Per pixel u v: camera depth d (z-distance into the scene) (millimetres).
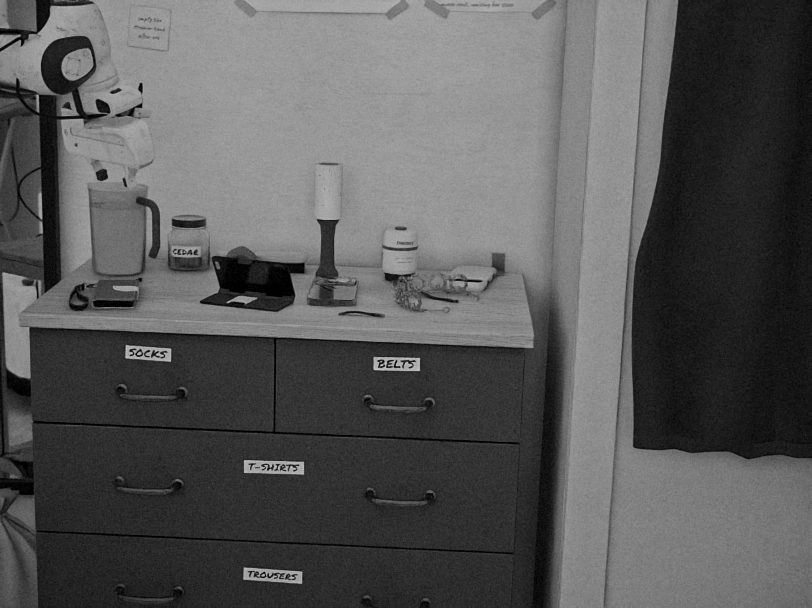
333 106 2650
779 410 2074
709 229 2012
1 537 2719
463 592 2368
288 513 2347
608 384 2145
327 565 2366
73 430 2328
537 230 2690
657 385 2066
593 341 2129
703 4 1938
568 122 2434
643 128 2059
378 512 2340
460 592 2368
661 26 2023
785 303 2043
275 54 2632
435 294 2498
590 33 2088
